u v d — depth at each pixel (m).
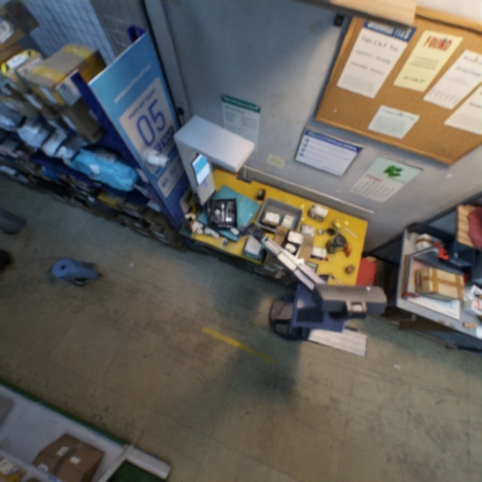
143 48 0.918
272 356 2.238
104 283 2.406
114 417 1.967
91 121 0.985
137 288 2.408
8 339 2.144
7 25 0.868
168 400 2.041
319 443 1.992
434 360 2.324
